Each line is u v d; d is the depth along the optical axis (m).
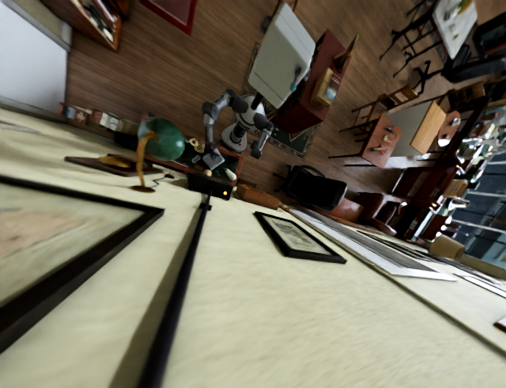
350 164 2.975
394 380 0.167
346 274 0.408
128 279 0.169
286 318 0.195
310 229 0.848
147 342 0.122
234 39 1.713
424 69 2.789
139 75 1.553
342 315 0.240
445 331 0.307
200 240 0.305
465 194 3.768
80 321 0.120
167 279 0.187
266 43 0.389
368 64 2.375
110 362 0.105
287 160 2.471
